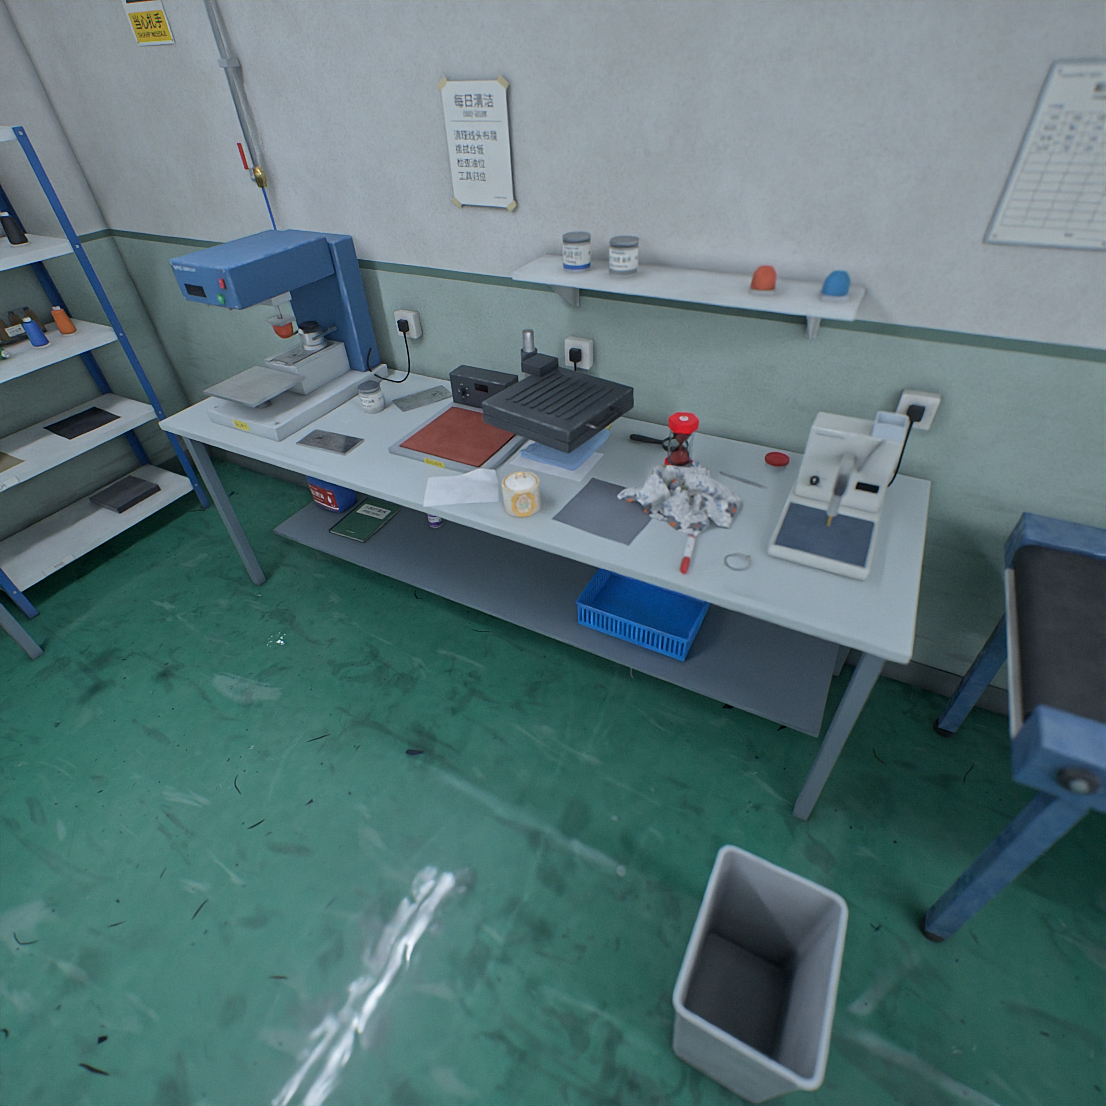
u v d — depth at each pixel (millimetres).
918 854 1690
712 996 1456
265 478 3331
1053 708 1090
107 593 2660
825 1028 1072
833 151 1368
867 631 1271
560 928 1585
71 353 2421
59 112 2473
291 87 1913
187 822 1846
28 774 1993
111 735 2096
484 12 1536
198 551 2861
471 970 1521
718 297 1479
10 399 2623
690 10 1342
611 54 1460
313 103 1910
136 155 2409
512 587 2293
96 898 1688
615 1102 1322
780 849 1715
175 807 1885
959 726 1915
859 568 1363
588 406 1669
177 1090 1367
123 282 2879
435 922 1606
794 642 2032
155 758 2020
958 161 1279
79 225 2666
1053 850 1683
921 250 1397
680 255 1655
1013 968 1478
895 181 1347
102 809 1889
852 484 1492
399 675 2246
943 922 1467
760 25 1302
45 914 1662
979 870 1317
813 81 1314
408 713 2116
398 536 2561
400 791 1895
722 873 1370
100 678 2293
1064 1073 1328
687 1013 1096
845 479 1260
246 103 2026
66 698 2227
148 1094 1363
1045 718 1061
